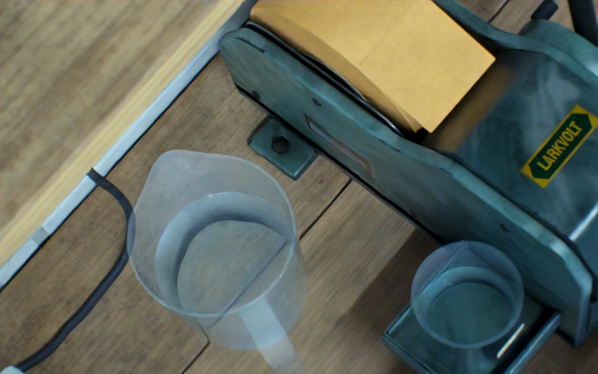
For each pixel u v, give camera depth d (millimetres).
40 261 1311
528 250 1088
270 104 1285
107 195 1323
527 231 1054
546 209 1049
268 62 1175
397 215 1284
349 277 1273
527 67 1087
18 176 658
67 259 1309
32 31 679
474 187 1068
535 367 1230
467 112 1102
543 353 1232
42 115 665
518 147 1066
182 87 1352
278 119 1309
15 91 671
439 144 1097
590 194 1048
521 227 1056
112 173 1329
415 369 1183
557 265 1066
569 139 1062
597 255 1058
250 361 1261
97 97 665
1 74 674
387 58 1116
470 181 1069
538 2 1329
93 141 661
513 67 1101
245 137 1324
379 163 1187
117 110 663
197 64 1347
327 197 1297
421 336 1188
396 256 1273
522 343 1176
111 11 677
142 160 1329
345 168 1282
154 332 1279
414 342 1187
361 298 1266
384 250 1276
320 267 1278
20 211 653
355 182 1298
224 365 1262
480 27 1149
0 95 671
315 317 1265
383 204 1289
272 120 1312
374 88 1124
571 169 1056
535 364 1230
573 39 1114
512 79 1089
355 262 1276
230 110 1333
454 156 1073
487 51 1163
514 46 1120
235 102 1335
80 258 1308
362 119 1137
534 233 1052
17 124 666
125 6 677
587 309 1138
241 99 1335
